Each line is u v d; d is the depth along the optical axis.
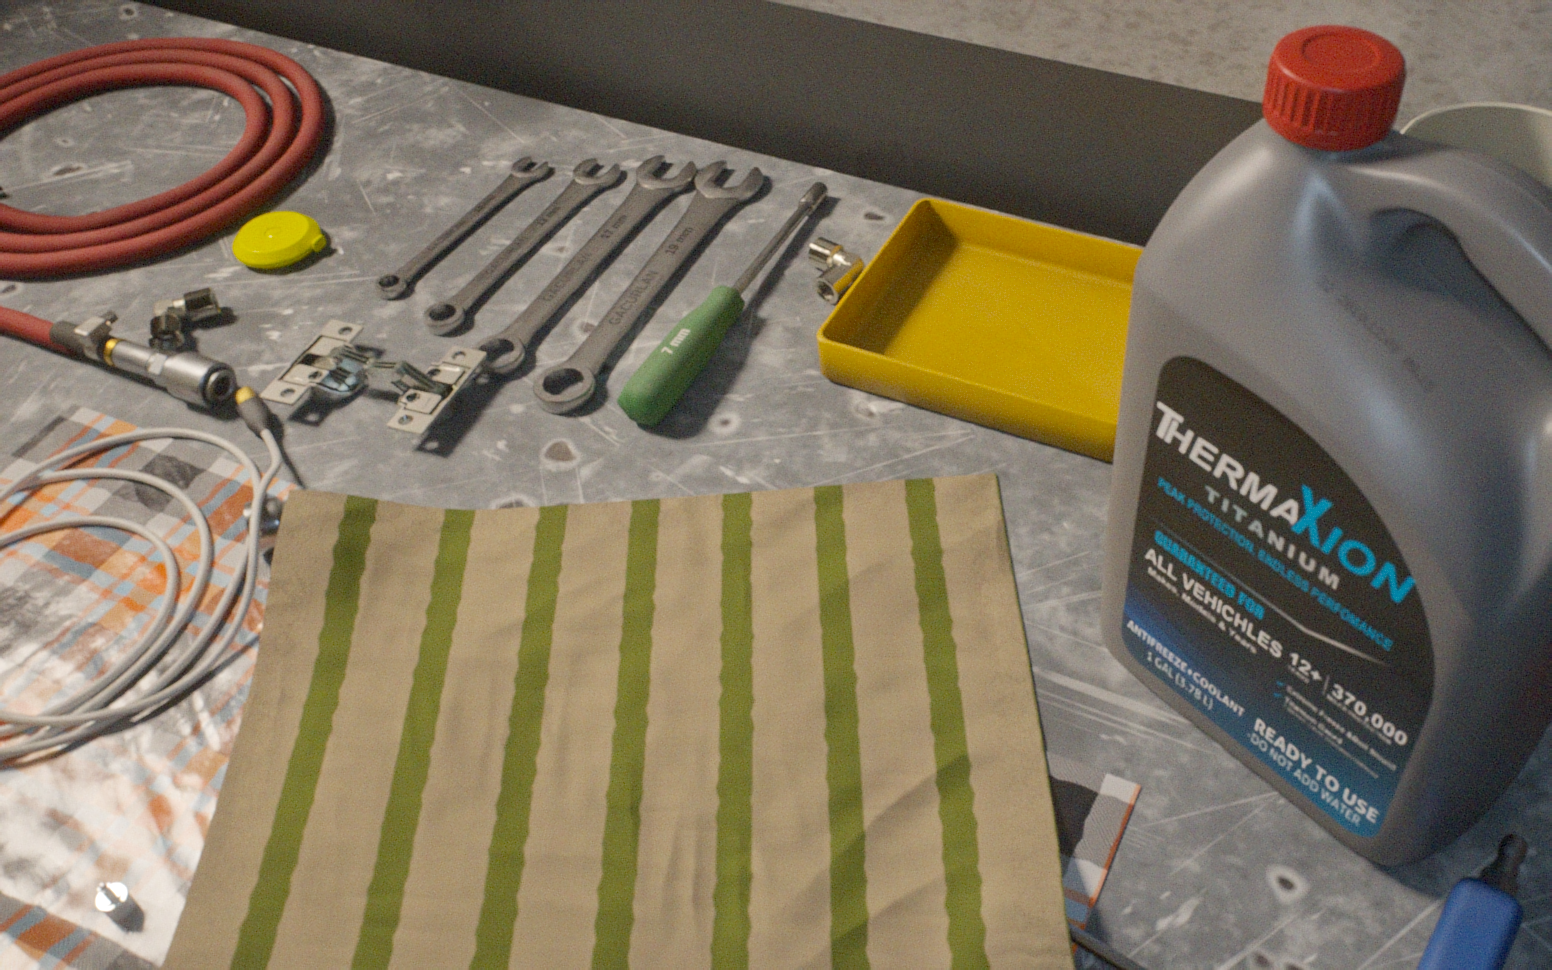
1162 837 0.588
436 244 0.871
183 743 0.627
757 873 0.577
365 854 0.586
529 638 0.662
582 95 1.004
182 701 0.642
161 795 0.608
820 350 0.771
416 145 0.957
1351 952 0.552
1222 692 0.581
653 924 0.563
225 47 1.030
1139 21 0.792
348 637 0.662
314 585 0.670
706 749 0.619
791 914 0.563
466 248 0.876
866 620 0.668
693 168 0.922
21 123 0.985
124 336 0.823
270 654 0.655
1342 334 0.459
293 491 0.696
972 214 0.847
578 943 0.557
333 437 0.762
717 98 0.955
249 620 0.674
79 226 0.880
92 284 0.857
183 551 0.705
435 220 0.897
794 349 0.805
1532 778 0.604
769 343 0.809
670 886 0.574
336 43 1.073
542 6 0.964
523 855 0.585
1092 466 0.737
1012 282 0.839
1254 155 0.471
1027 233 0.840
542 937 0.559
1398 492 0.453
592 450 0.751
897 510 0.716
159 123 0.982
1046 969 0.539
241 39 1.061
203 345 0.816
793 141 0.953
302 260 0.871
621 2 0.934
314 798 0.604
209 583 0.691
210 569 0.697
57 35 1.070
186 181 0.932
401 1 1.016
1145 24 0.792
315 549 0.676
